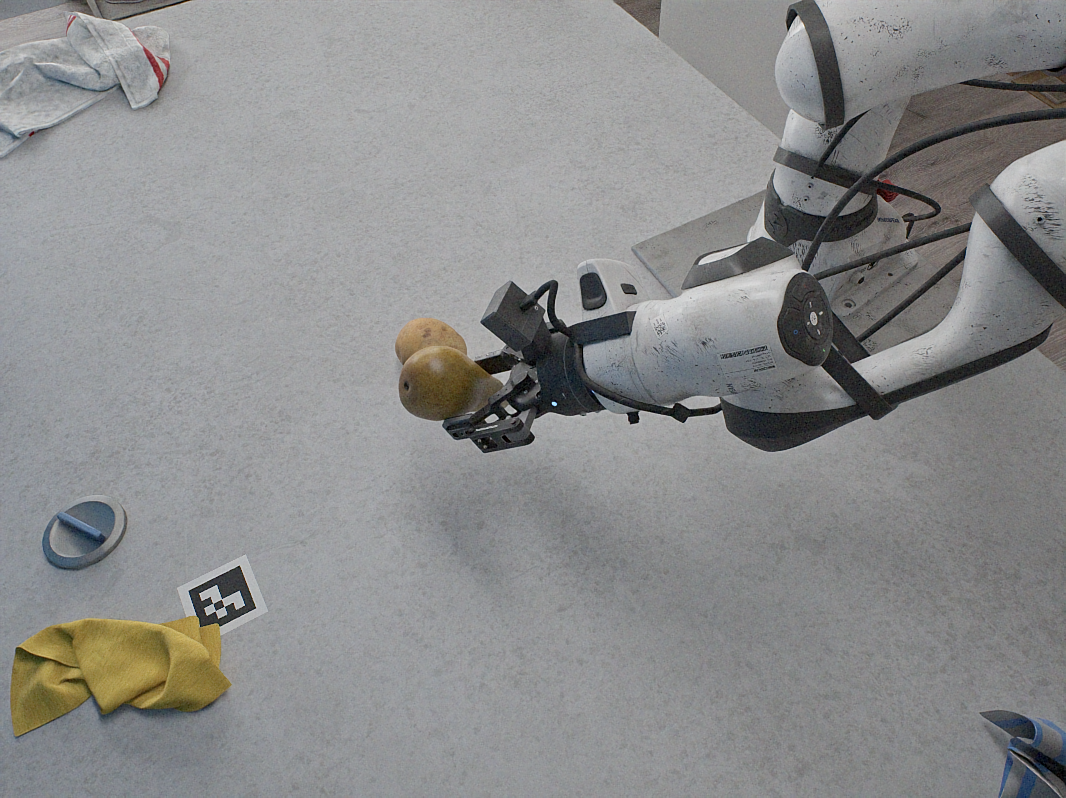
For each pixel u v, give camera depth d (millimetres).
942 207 2285
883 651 784
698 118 1288
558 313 1060
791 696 763
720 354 609
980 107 2540
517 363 816
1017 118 552
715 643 796
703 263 686
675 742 744
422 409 769
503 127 1299
